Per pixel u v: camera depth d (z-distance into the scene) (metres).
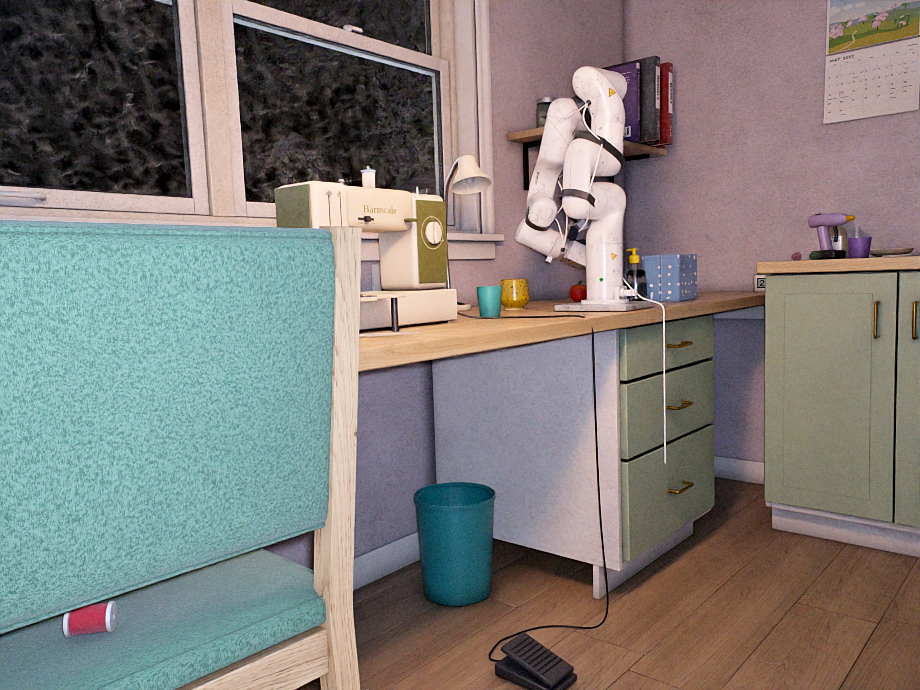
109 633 0.816
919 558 2.167
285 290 0.786
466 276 2.395
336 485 0.879
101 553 0.694
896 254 2.403
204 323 0.726
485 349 1.383
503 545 2.350
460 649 1.718
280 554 1.878
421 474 2.266
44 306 0.626
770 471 2.338
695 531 2.422
